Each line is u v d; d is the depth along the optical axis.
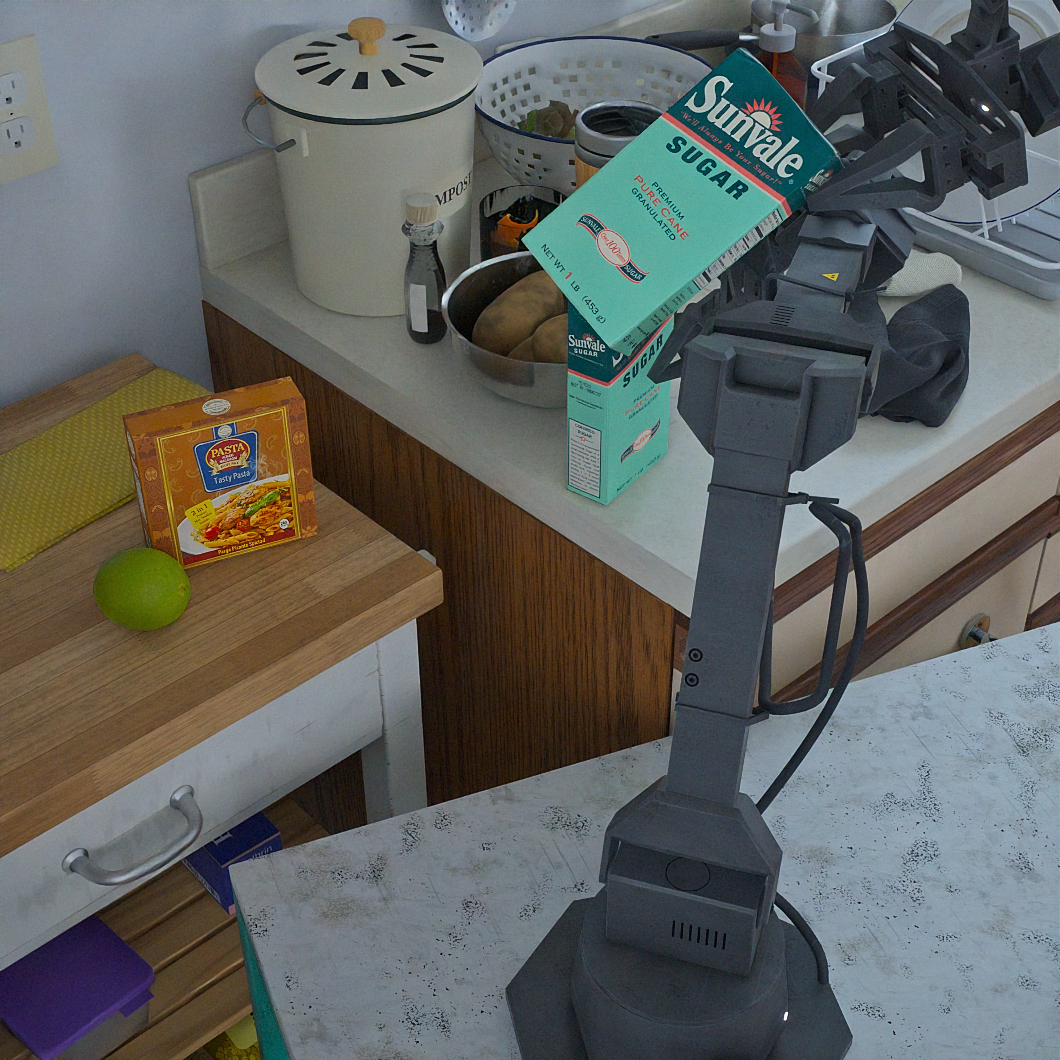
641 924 1.011
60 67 1.435
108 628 1.267
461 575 1.503
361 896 1.163
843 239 1.084
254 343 1.609
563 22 1.820
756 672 0.955
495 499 1.407
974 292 1.584
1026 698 1.314
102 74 1.466
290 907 1.155
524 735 1.541
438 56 1.488
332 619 1.274
